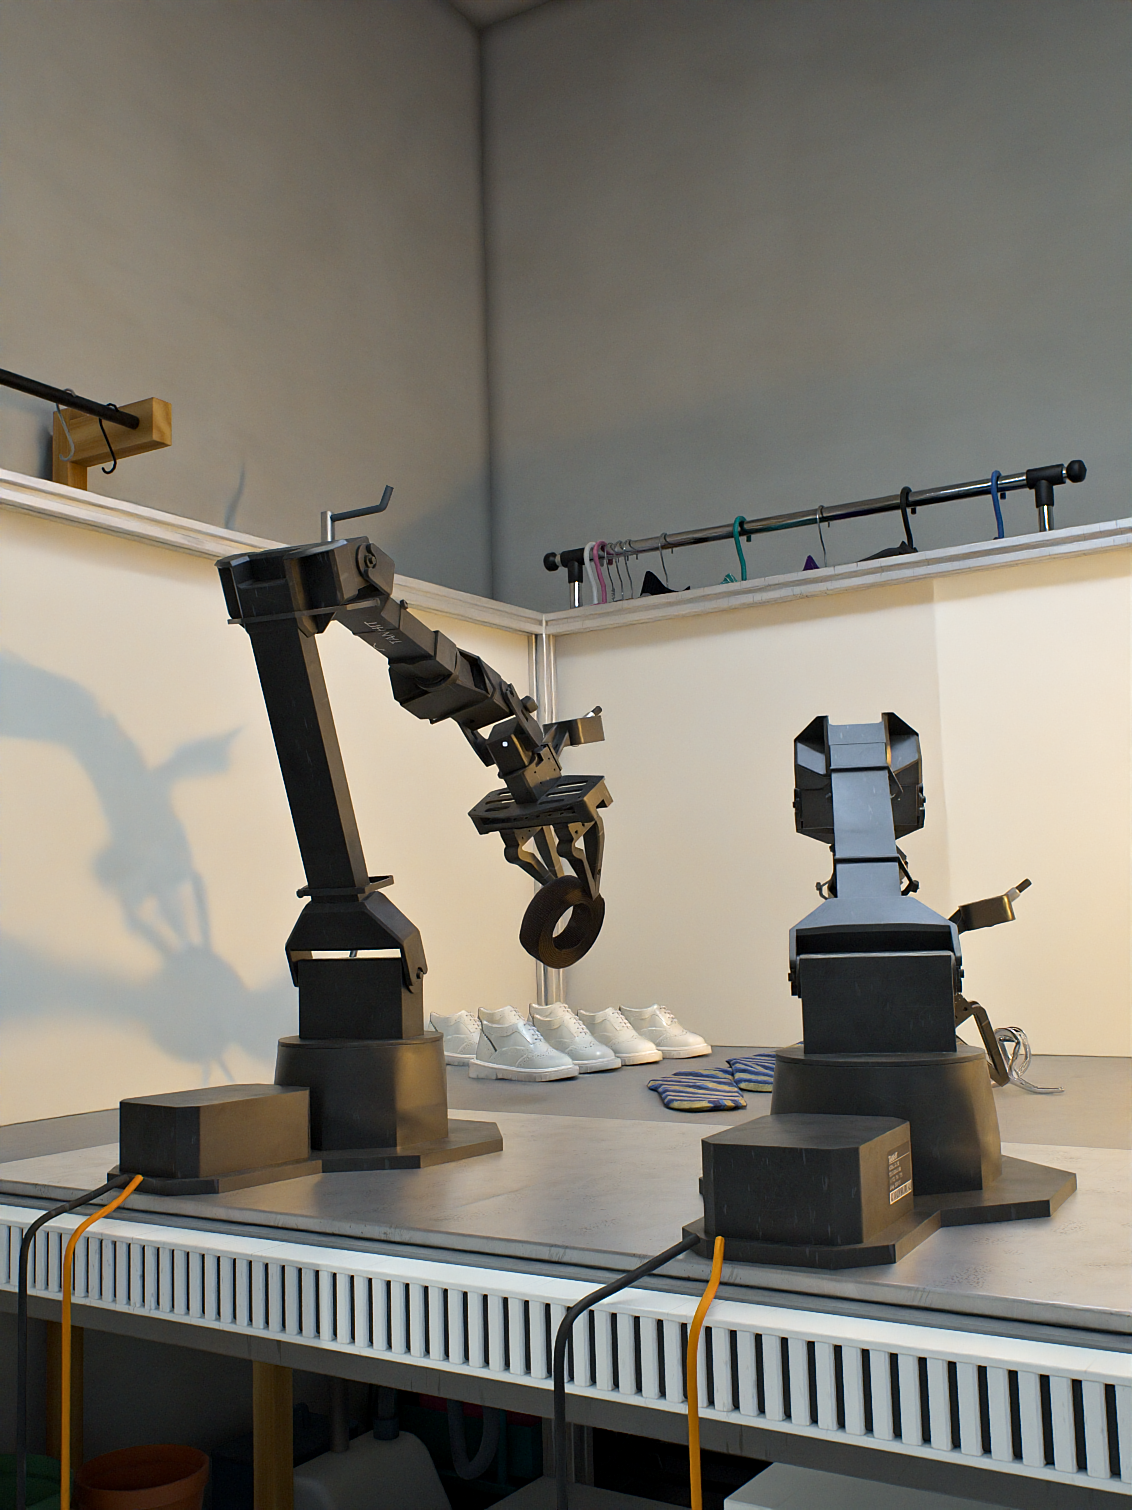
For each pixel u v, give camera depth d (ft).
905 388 8.728
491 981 6.589
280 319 8.489
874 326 8.857
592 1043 5.577
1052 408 8.274
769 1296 2.262
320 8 9.029
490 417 10.277
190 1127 3.109
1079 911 5.645
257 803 5.484
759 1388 2.154
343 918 3.577
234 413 8.102
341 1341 2.578
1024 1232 2.502
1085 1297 2.083
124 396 7.429
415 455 9.508
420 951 3.627
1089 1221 2.573
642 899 6.707
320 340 8.781
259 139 8.455
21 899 4.609
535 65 10.297
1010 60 8.544
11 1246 3.084
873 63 8.984
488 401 10.294
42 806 4.701
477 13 10.380
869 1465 2.180
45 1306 3.210
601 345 9.848
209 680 5.336
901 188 8.833
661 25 9.787
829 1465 2.214
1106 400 8.125
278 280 8.500
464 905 6.471
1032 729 5.792
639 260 9.743
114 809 4.936
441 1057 3.606
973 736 5.919
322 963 3.661
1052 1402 1.919
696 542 8.094
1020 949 5.758
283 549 3.454
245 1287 2.716
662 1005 6.120
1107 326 8.151
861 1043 2.883
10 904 4.575
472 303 10.218
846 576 6.186
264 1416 5.808
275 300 8.464
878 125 8.938
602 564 8.504
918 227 8.759
